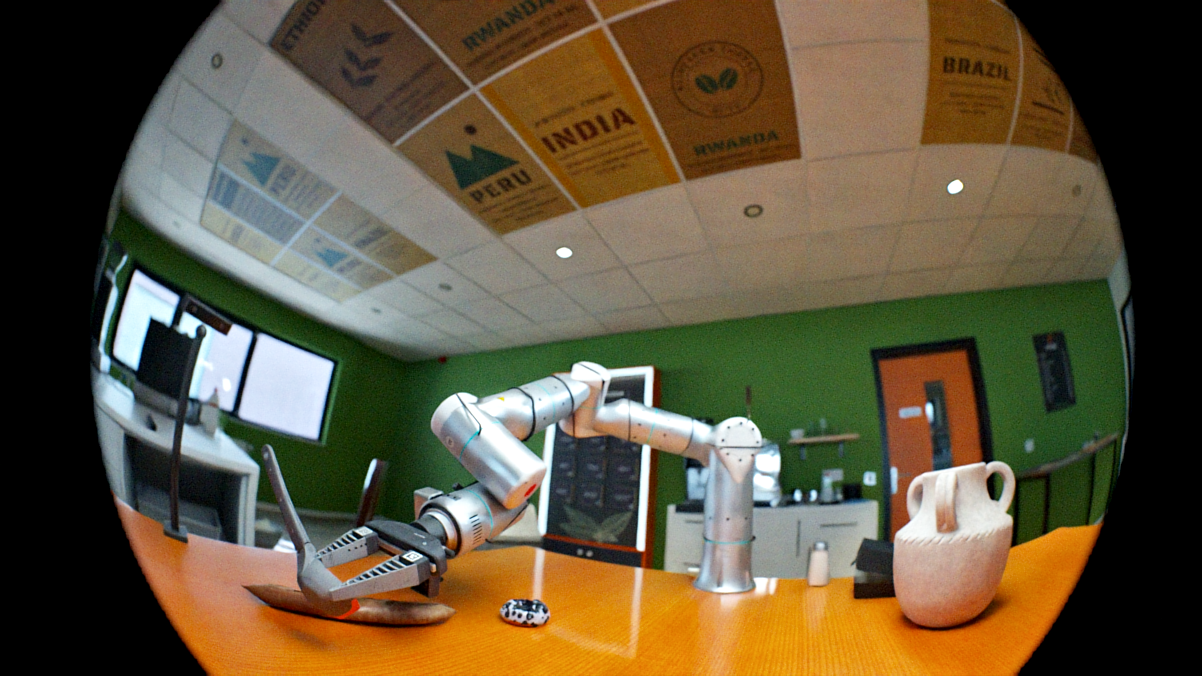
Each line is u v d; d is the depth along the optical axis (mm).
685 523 2281
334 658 238
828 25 877
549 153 1673
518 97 1360
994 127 949
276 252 2444
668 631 502
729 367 3139
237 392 2938
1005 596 279
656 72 1226
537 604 527
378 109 1336
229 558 329
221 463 702
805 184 1688
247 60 799
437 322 3776
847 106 1191
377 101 1292
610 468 3118
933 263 2062
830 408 2630
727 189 1804
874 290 2532
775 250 2251
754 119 1379
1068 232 1201
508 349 4403
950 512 345
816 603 571
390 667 268
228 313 2898
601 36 1087
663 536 2860
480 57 1157
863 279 2414
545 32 1070
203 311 385
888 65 941
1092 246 1103
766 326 3109
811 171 1589
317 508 3569
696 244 2289
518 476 541
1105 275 1208
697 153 1613
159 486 630
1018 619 181
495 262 2627
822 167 1549
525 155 1686
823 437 2413
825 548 714
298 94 1121
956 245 1821
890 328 2584
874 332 2643
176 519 268
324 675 197
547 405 750
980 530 307
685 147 1587
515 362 4275
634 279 2755
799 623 484
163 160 1031
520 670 339
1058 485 1329
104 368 533
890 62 924
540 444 3724
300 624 273
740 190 1797
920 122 1129
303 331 3769
